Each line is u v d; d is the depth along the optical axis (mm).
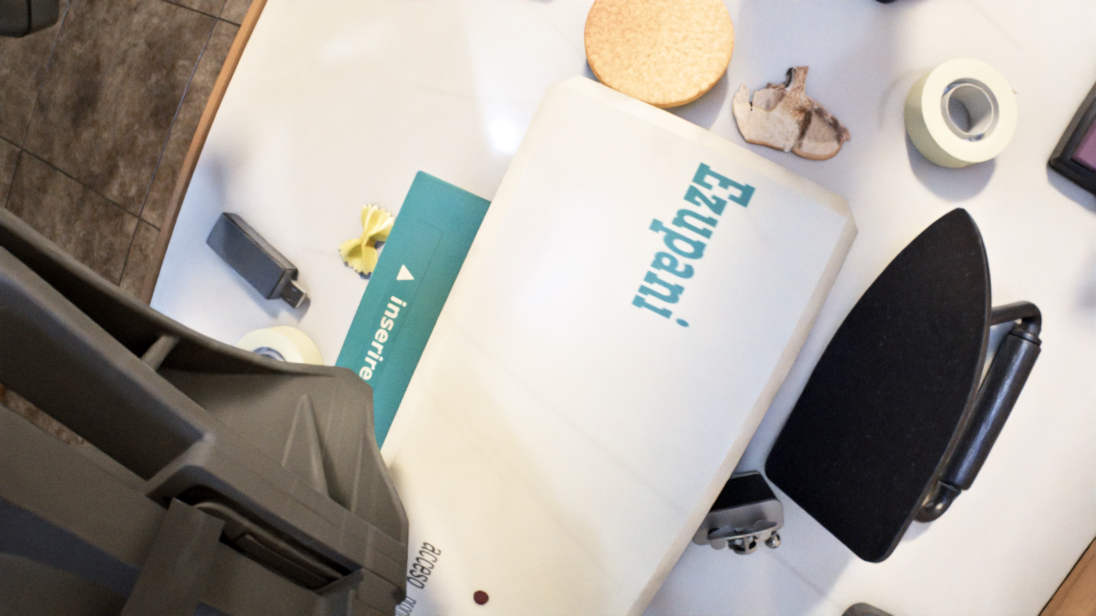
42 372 66
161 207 1332
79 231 1390
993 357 247
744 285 182
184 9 1279
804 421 252
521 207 192
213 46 1272
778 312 181
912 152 246
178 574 59
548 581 202
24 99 1395
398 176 289
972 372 177
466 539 205
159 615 55
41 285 62
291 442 116
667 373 188
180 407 74
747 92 255
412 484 207
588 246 189
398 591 94
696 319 185
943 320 197
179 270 316
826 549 269
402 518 109
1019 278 242
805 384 265
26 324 62
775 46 253
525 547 202
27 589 52
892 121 247
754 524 230
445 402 202
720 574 279
